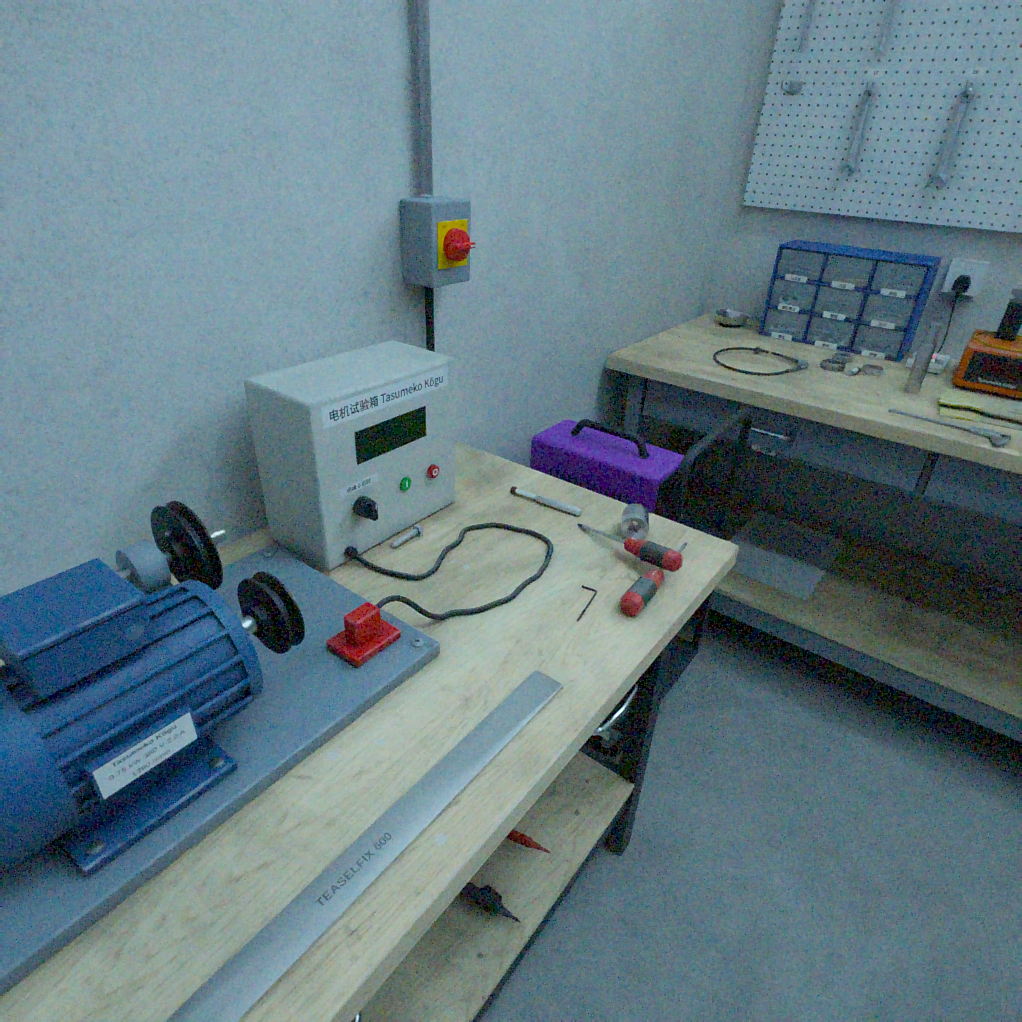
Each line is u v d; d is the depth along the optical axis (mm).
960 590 1943
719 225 2118
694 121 1750
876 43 1696
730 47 1772
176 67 739
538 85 1221
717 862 1434
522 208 1303
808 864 1439
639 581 916
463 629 855
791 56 1815
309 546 949
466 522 1088
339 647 768
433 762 674
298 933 522
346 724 705
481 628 858
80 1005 477
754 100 1930
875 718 1818
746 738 1736
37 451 756
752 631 2118
